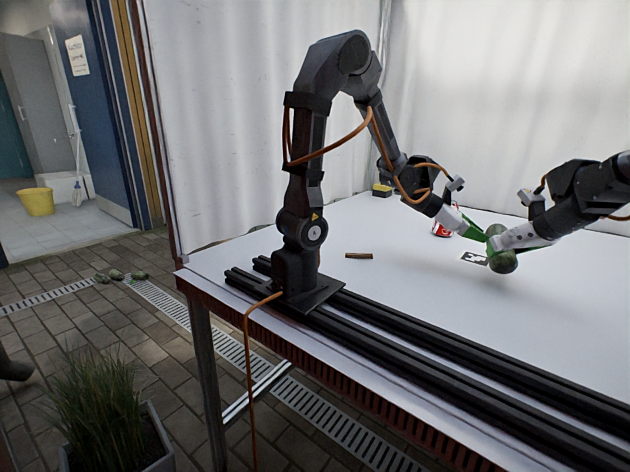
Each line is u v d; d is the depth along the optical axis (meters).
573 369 0.455
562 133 1.023
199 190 0.775
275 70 0.885
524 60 1.038
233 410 1.026
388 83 1.327
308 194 0.490
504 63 1.070
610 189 0.427
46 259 2.431
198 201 0.780
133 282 2.132
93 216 3.406
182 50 0.662
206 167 0.778
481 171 1.205
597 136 0.980
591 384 0.430
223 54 0.732
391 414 0.405
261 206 0.971
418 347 0.489
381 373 0.437
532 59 1.030
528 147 1.098
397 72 1.296
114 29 2.467
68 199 3.824
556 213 0.524
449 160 1.265
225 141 0.793
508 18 1.031
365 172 1.481
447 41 1.153
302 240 0.500
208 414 0.936
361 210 1.179
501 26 1.047
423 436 0.386
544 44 0.995
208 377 0.866
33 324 1.708
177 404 1.273
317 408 1.272
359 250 0.831
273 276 0.544
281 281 0.528
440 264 0.767
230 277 0.631
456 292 0.646
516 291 0.657
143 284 2.124
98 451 0.726
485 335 0.521
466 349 0.445
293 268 0.521
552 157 1.055
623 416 0.351
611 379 0.440
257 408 1.266
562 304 0.616
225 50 0.733
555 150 1.045
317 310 0.525
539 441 0.339
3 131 4.228
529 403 0.398
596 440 0.324
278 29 0.859
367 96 0.515
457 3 1.102
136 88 2.699
